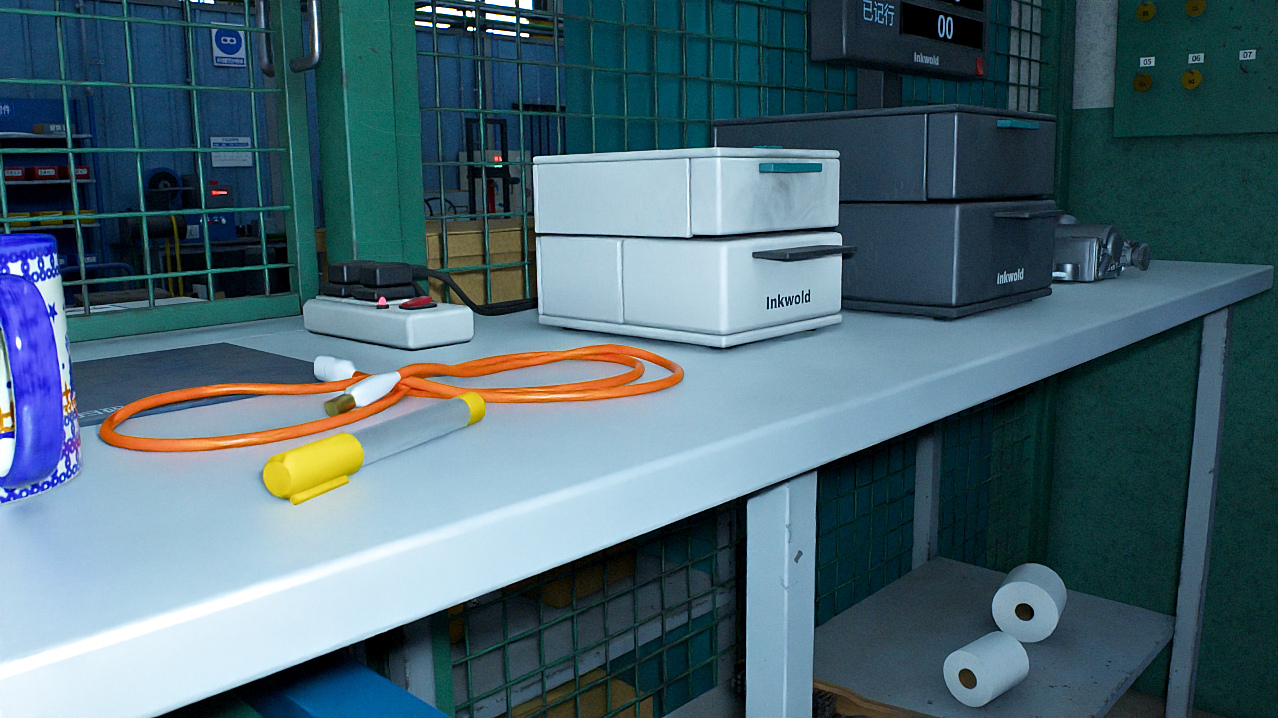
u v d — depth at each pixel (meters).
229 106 7.044
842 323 0.788
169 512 0.352
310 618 0.299
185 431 0.472
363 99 0.832
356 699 0.582
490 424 0.476
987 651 1.148
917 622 1.379
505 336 0.753
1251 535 1.839
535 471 0.397
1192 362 1.872
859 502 1.677
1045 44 1.893
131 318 0.766
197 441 0.433
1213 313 1.257
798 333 0.741
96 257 6.252
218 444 0.434
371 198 0.849
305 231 0.865
